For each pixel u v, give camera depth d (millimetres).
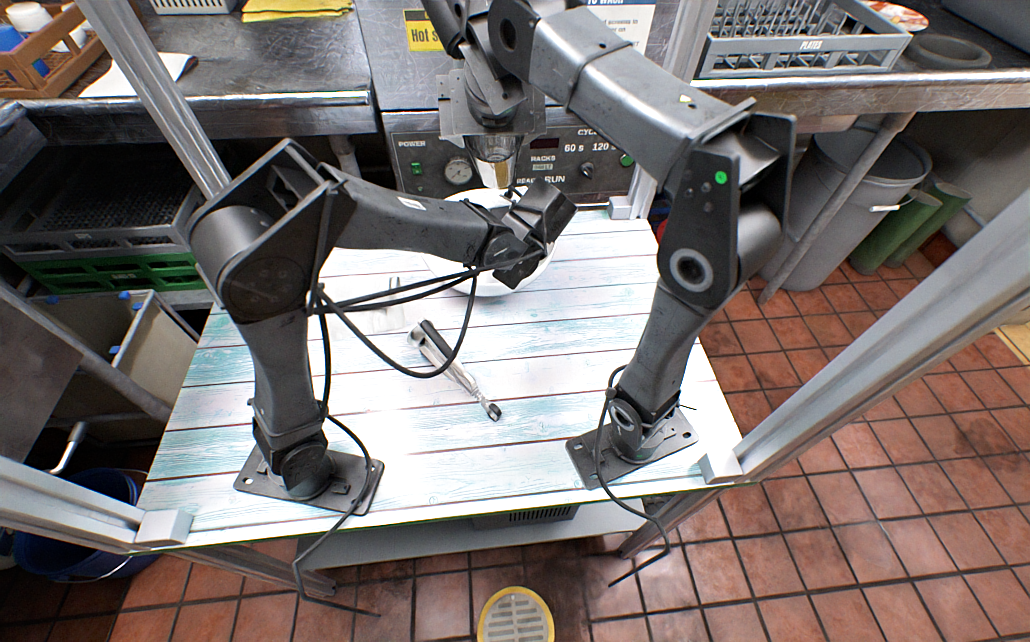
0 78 996
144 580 1167
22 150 818
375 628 1115
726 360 1615
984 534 1277
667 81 328
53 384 846
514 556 1218
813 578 1201
